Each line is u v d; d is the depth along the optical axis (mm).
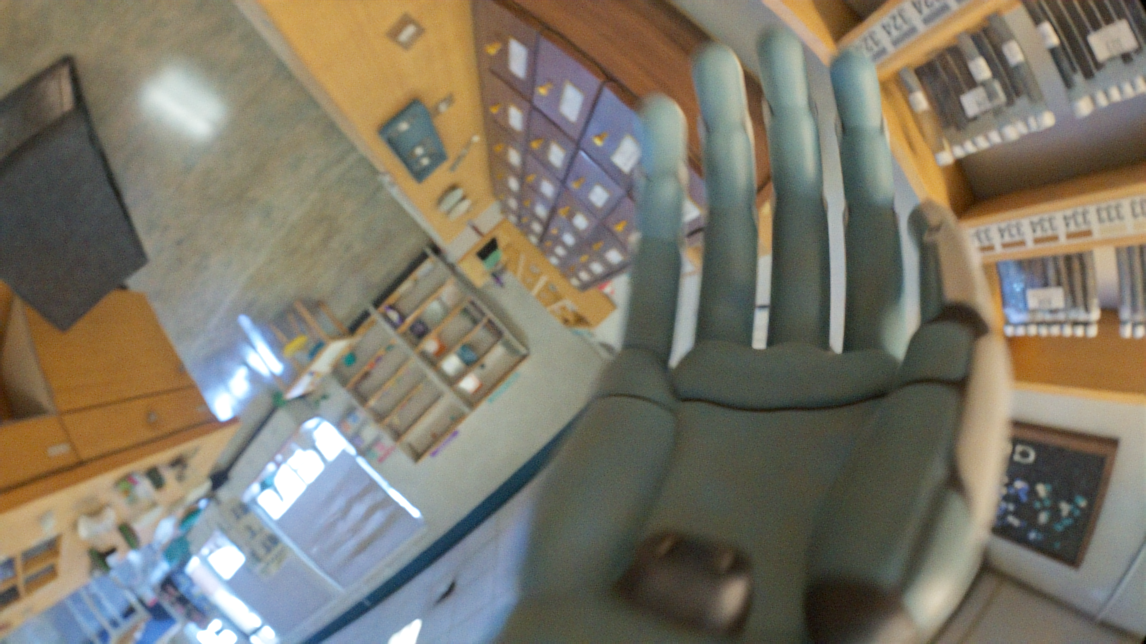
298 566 4650
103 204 518
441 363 4469
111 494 573
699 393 73
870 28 183
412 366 4491
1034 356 197
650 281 95
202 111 915
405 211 3196
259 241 1828
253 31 831
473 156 1148
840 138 74
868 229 70
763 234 530
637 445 63
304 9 316
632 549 52
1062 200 93
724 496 54
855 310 70
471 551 4205
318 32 366
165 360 1039
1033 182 153
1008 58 83
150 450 718
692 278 1230
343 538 4709
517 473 4821
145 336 995
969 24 98
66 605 1180
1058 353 157
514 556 55
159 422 847
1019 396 294
